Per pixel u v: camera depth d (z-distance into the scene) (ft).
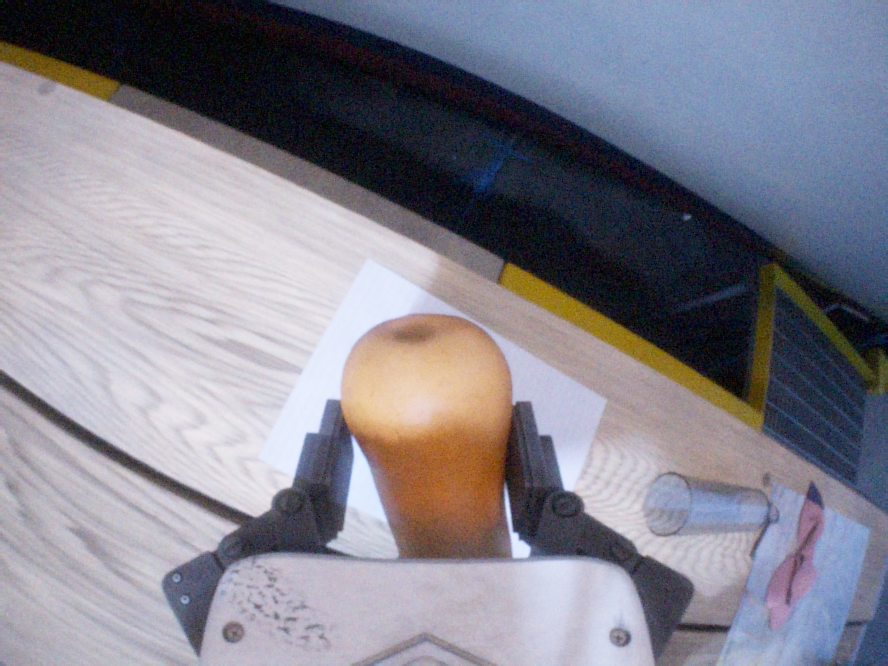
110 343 0.908
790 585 1.448
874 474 5.633
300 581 0.293
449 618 0.274
